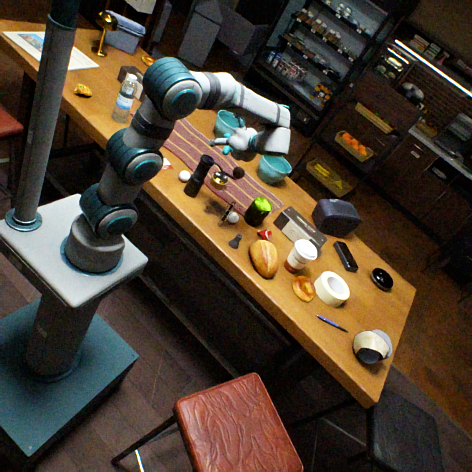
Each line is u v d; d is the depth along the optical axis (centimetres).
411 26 474.2
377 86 295.0
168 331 208.1
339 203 175.9
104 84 174.2
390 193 491.6
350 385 123.0
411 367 288.0
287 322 128.6
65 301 95.5
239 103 91.5
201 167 138.5
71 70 168.6
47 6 415.5
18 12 374.7
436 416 264.1
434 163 501.3
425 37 470.2
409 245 440.7
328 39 489.6
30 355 130.0
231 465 110.6
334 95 477.7
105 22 179.6
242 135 121.7
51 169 249.6
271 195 177.0
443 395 283.4
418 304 357.8
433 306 369.0
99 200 92.4
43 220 107.8
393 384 265.5
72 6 69.3
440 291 398.1
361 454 197.0
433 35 466.5
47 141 87.4
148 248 242.8
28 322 146.0
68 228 110.0
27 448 119.5
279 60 567.0
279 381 153.6
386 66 499.7
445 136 473.4
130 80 147.8
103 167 275.9
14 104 276.6
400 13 437.4
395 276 181.5
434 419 165.8
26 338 141.7
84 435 155.6
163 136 84.2
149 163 84.9
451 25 454.0
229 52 625.9
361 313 148.0
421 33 471.1
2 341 137.1
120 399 171.9
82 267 101.5
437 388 285.7
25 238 101.0
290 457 121.3
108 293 107.5
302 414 212.8
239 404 125.9
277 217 159.3
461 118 445.5
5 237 98.9
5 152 240.6
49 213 110.5
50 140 88.0
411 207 483.3
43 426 125.5
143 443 136.2
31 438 121.8
